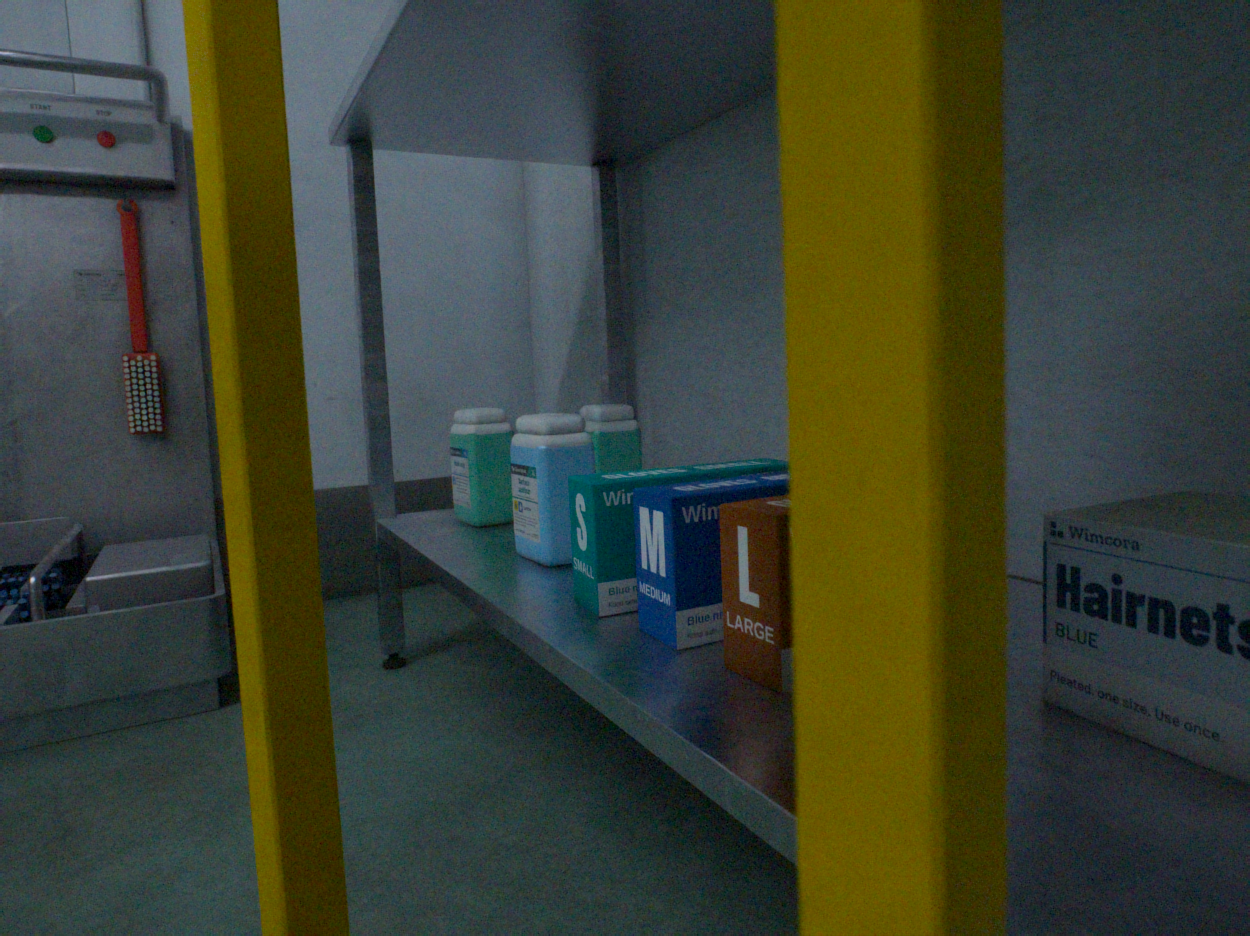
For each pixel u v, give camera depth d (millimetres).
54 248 1476
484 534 1151
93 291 1507
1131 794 404
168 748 1071
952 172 119
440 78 1018
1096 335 743
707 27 899
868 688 130
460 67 985
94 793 958
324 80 1721
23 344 1462
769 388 1175
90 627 1096
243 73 306
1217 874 340
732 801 445
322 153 1727
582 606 776
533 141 1313
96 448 1523
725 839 814
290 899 329
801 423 134
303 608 329
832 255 128
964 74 121
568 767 978
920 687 124
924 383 119
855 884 135
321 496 1763
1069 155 751
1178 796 400
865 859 133
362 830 856
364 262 1279
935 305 118
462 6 822
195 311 1587
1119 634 464
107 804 931
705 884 743
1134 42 693
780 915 697
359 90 1052
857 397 127
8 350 1453
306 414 328
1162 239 686
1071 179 752
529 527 950
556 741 1049
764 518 545
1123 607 461
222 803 923
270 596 320
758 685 565
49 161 1408
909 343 120
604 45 937
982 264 128
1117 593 464
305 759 331
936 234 117
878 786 130
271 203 315
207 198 313
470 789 934
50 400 1486
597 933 684
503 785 941
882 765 130
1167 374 691
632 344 1527
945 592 122
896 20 117
